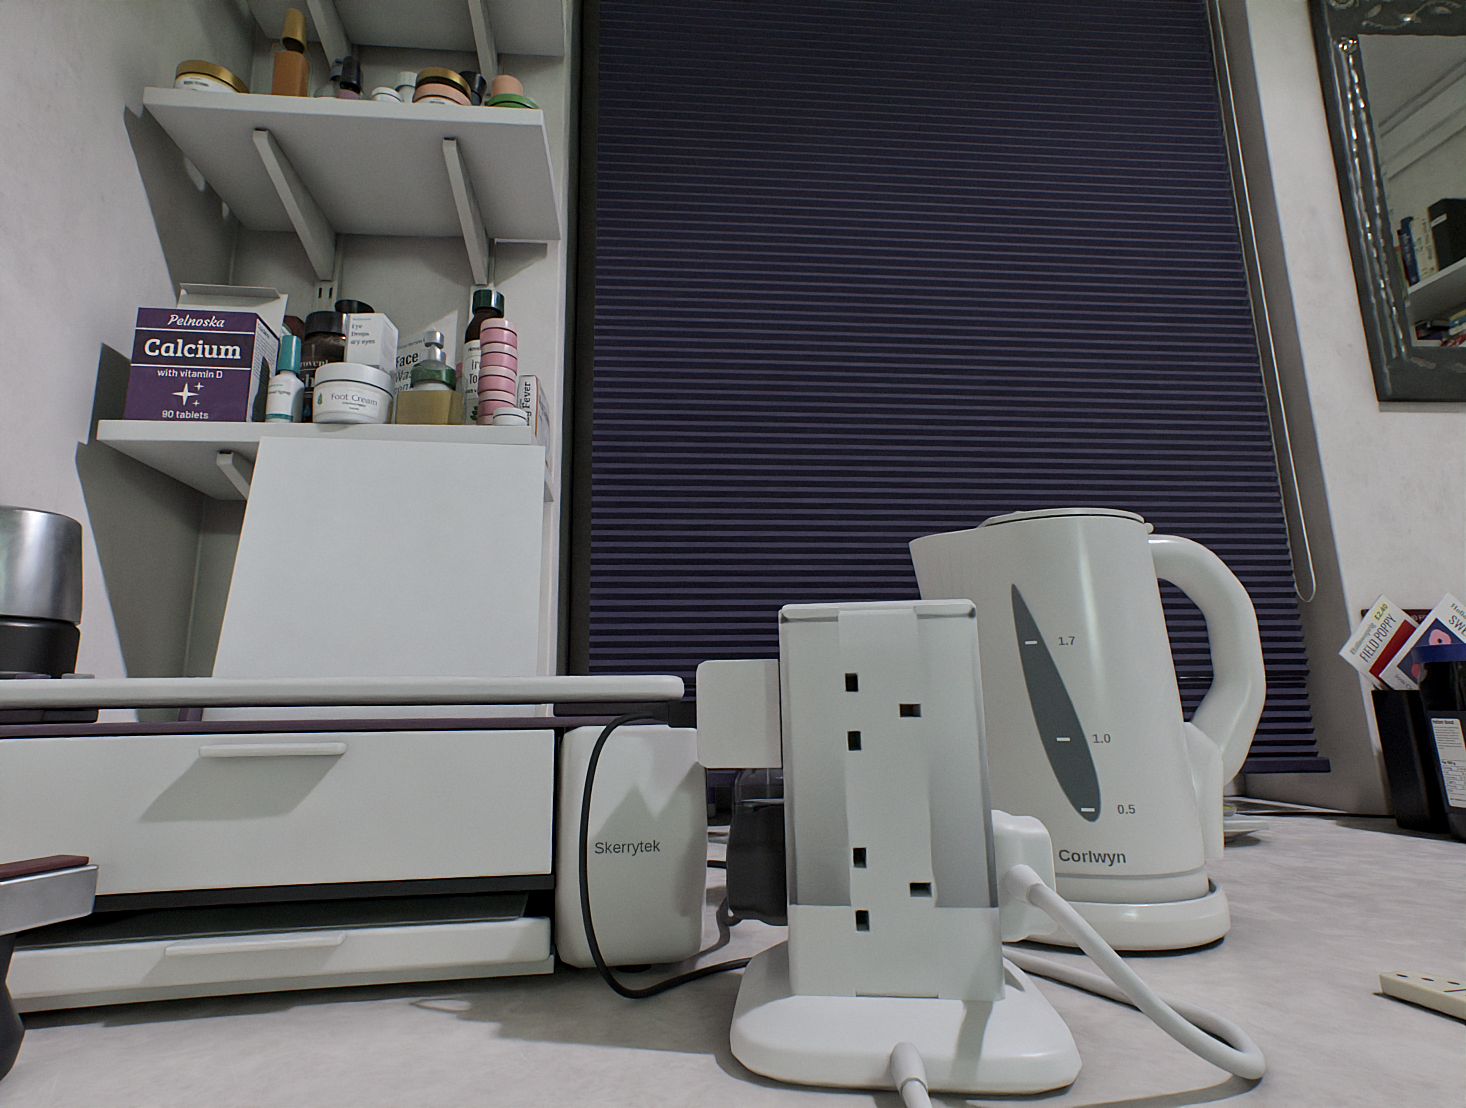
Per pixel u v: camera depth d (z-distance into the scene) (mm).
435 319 917
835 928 292
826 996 287
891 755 301
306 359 738
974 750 298
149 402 671
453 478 600
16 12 611
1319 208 1049
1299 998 343
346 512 577
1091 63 1113
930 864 292
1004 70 1095
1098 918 402
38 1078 288
